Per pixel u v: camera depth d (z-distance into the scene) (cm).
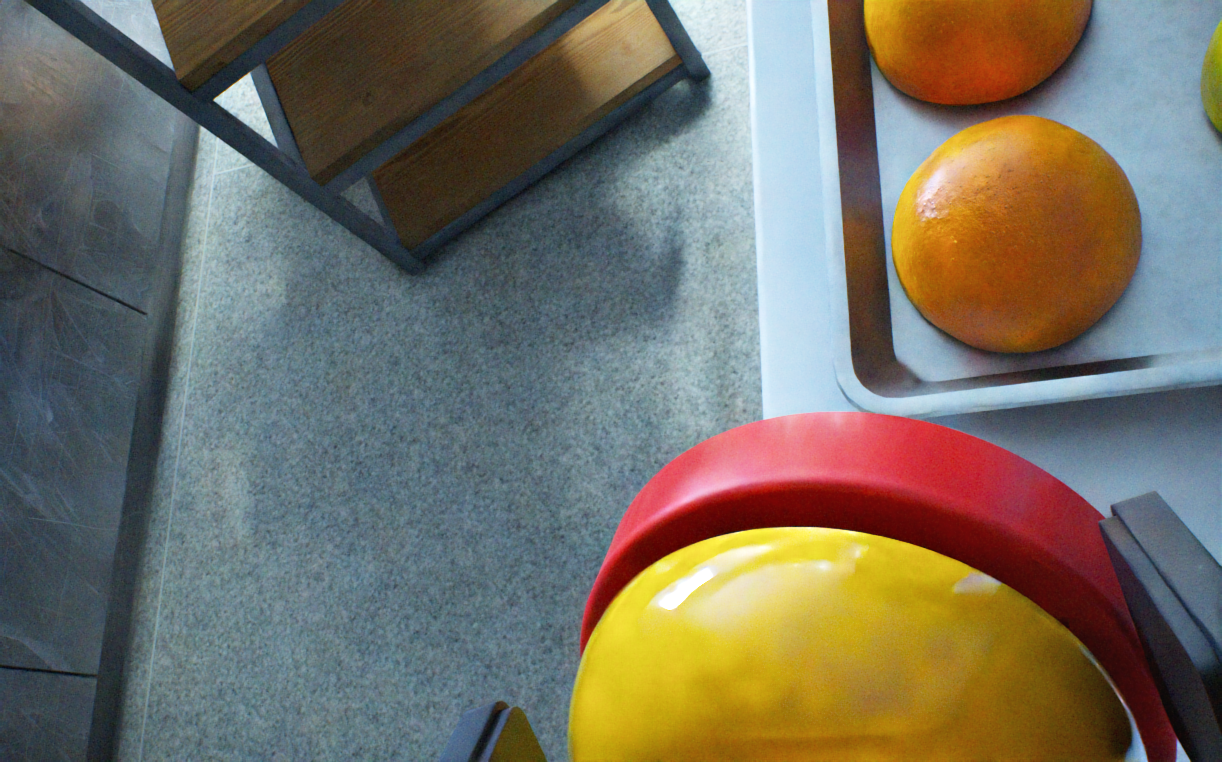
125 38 110.9
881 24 39.3
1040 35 37.3
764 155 42.8
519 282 150.1
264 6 113.7
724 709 13.2
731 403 133.1
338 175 136.4
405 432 150.2
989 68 38.0
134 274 163.2
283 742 143.6
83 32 106.9
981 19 37.0
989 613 13.2
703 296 138.7
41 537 143.4
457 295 153.4
